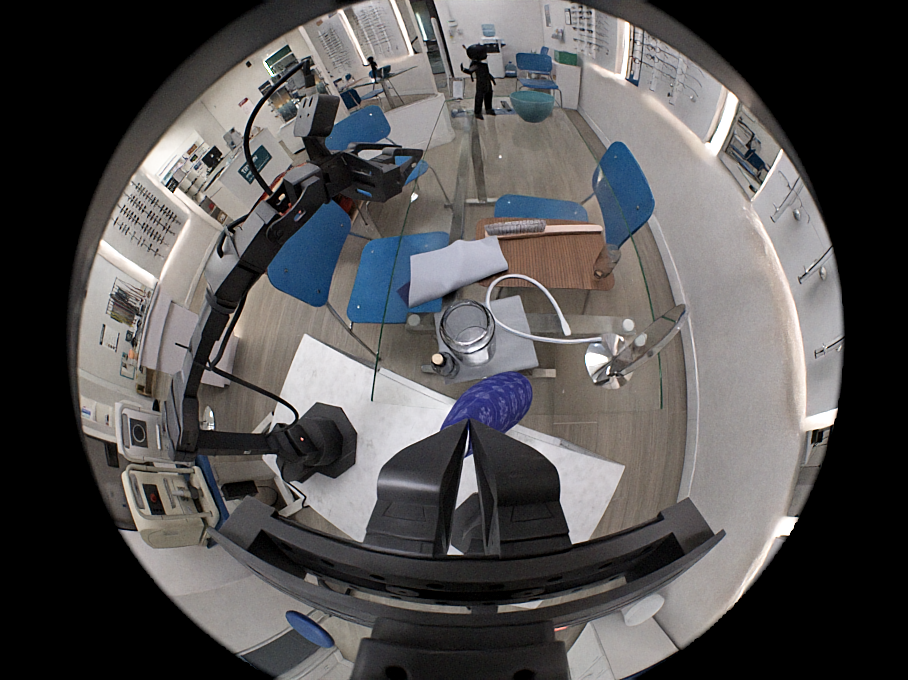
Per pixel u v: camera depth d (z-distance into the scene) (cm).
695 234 78.6
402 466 6.7
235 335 158.0
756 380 40.3
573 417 103.2
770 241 25.7
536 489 5.8
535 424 105.8
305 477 52.7
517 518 5.2
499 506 5.8
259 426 124.9
